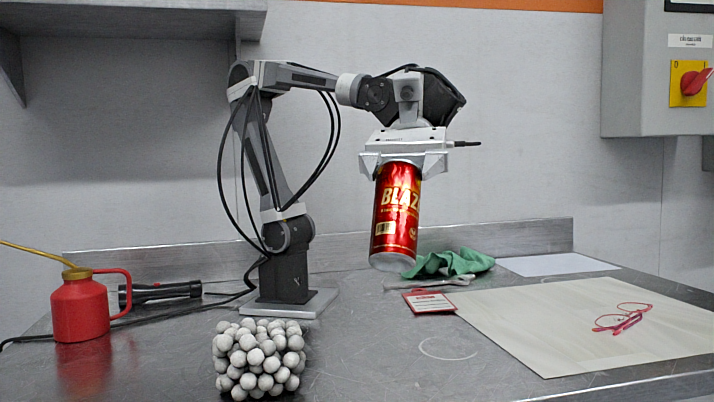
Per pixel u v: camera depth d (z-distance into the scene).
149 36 0.985
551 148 1.257
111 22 0.872
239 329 0.564
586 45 1.251
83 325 0.746
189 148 1.048
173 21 0.877
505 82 1.208
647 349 0.660
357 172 1.141
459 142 0.650
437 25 1.152
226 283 1.052
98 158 1.008
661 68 1.146
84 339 0.748
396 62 1.138
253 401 0.556
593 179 1.296
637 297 0.878
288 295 0.865
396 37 1.132
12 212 0.981
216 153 1.062
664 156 1.342
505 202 1.240
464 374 0.607
